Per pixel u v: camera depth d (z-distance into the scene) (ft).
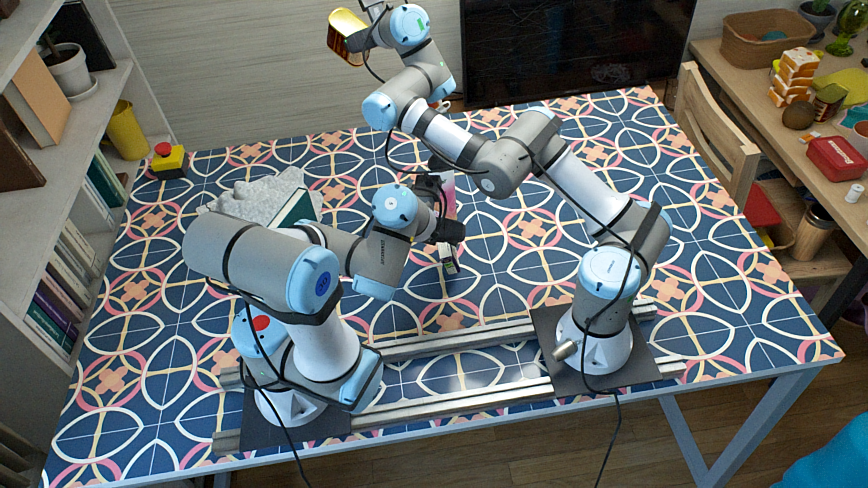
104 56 5.425
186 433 3.225
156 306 3.859
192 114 6.570
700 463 5.147
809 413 6.106
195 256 2.108
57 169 4.515
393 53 6.348
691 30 6.621
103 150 6.207
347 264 2.698
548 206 4.229
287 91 6.517
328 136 4.999
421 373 3.375
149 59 6.030
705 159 5.038
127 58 5.650
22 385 3.954
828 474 4.556
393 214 2.608
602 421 6.217
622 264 2.802
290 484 6.000
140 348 3.637
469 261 3.927
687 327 3.454
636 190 4.276
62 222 4.150
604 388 3.099
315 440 3.144
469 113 5.078
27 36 4.074
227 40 5.994
